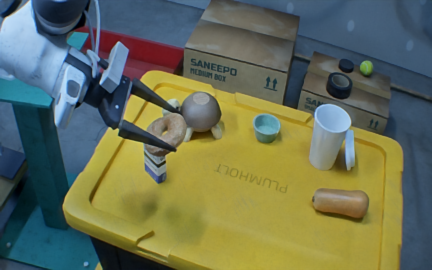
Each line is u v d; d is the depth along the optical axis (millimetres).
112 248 1014
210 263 890
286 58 1921
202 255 902
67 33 747
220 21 2081
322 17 2759
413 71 2746
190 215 988
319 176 1097
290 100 2415
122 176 1042
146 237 930
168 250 915
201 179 1059
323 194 995
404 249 1807
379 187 1087
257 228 977
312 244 959
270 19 2136
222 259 899
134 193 1014
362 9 2635
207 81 1992
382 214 1023
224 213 998
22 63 694
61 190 1625
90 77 734
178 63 2357
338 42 2822
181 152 1112
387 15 2599
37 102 1166
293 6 2781
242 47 1947
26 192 1822
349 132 1081
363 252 952
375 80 2066
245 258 923
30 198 1803
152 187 1029
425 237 1855
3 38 680
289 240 962
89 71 735
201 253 905
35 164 1499
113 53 750
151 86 1251
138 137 772
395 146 1172
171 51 2462
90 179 1007
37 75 711
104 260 1074
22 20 711
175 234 948
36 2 640
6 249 1619
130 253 1008
